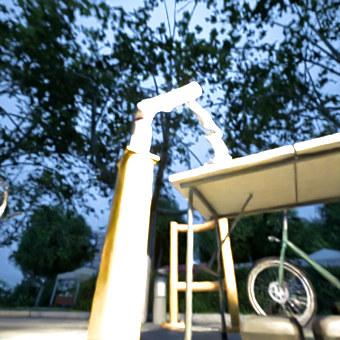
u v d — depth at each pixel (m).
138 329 0.583
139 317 0.598
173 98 1.162
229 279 1.891
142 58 5.209
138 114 1.035
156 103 1.083
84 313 4.295
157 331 1.643
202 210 1.449
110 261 0.632
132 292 0.599
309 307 1.889
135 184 0.779
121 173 0.818
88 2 4.762
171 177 1.159
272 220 20.718
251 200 1.312
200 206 1.396
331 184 1.139
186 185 1.130
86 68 5.323
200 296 4.118
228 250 2.026
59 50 5.565
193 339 1.141
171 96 1.160
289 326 0.760
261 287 3.886
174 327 2.038
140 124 0.985
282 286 2.016
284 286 2.009
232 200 1.316
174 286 2.294
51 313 4.649
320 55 8.790
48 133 7.028
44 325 2.132
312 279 3.642
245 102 4.110
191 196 1.109
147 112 1.028
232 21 4.472
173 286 2.294
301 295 3.597
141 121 0.995
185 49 4.800
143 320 2.851
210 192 1.236
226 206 1.390
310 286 1.951
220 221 2.198
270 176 1.085
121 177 0.805
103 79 6.494
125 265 0.625
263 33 7.352
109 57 5.197
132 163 0.828
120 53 4.760
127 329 0.551
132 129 0.984
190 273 0.902
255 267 2.222
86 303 5.356
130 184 0.776
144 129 0.973
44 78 6.776
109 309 0.561
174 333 1.497
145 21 3.368
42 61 4.338
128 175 0.798
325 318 0.740
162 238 23.907
